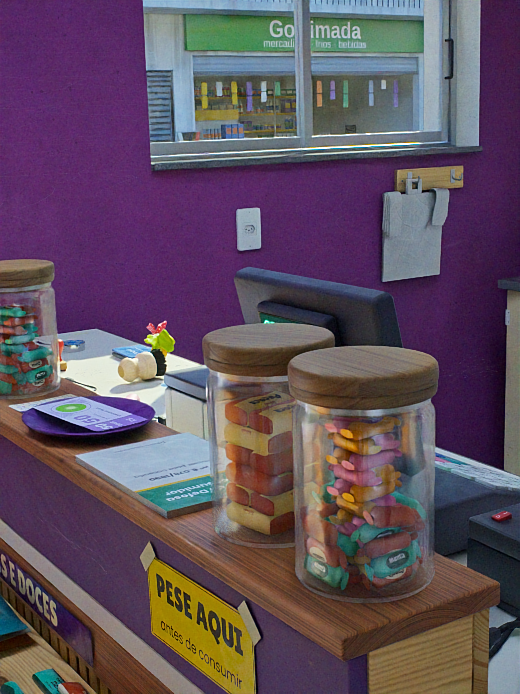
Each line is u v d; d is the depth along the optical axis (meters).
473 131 3.475
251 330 0.934
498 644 1.020
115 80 2.742
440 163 3.387
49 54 2.636
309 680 0.803
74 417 1.264
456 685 0.820
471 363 3.607
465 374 3.600
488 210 3.535
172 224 2.900
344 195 3.201
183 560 0.956
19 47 2.592
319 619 0.772
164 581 0.994
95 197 2.764
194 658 0.962
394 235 3.267
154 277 2.896
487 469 1.409
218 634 0.916
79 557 1.176
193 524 0.961
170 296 2.933
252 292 1.368
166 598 0.996
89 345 2.489
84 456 1.145
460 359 3.575
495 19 3.415
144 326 2.904
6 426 1.303
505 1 3.426
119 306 2.853
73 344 2.413
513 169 3.567
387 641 0.766
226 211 2.986
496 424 3.722
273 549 0.900
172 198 2.887
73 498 1.166
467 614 0.808
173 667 1.011
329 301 1.225
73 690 1.161
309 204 3.136
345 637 0.746
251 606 0.862
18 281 1.385
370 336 1.183
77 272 2.771
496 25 3.422
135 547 1.042
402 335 3.417
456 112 3.529
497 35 3.431
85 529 1.148
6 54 2.577
